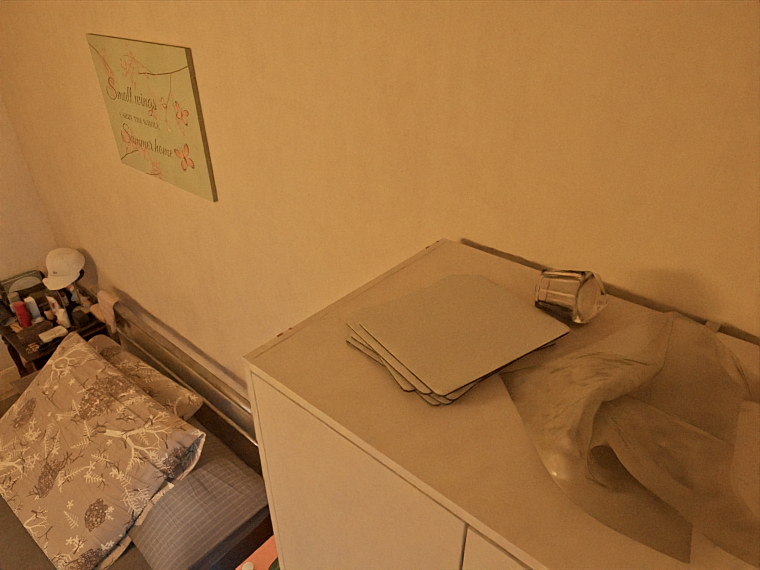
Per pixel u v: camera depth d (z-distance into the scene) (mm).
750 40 648
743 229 734
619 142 796
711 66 684
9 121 2805
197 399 2204
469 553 553
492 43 866
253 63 1291
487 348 713
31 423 2075
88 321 2771
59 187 2718
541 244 956
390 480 602
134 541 1782
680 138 740
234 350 2071
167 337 2542
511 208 967
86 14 1764
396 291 887
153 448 1869
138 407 1991
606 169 825
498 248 1023
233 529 1808
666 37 704
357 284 1370
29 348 2623
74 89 2082
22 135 2776
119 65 1715
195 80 1484
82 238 2811
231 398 1954
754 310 766
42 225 3101
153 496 1844
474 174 992
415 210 1129
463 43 900
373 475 624
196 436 1903
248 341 1952
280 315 1711
